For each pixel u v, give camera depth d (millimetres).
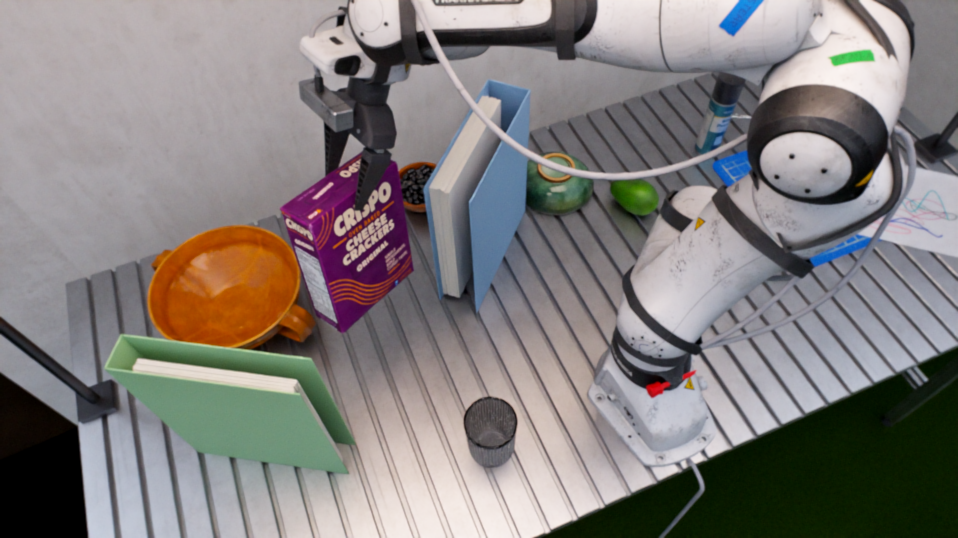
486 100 1100
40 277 1464
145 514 1054
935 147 1408
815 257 1279
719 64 575
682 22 556
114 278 1313
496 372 1168
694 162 618
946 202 1344
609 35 585
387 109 838
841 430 1854
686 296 778
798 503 1751
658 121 1490
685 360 995
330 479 1086
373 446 1102
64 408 1832
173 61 1235
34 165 1263
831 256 1279
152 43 1192
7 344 1565
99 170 1334
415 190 1348
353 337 1214
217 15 1208
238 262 1265
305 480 1074
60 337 1626
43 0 1061
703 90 1551
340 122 787
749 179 708
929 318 1203
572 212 1357
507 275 1278
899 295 1231
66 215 1377
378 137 823
